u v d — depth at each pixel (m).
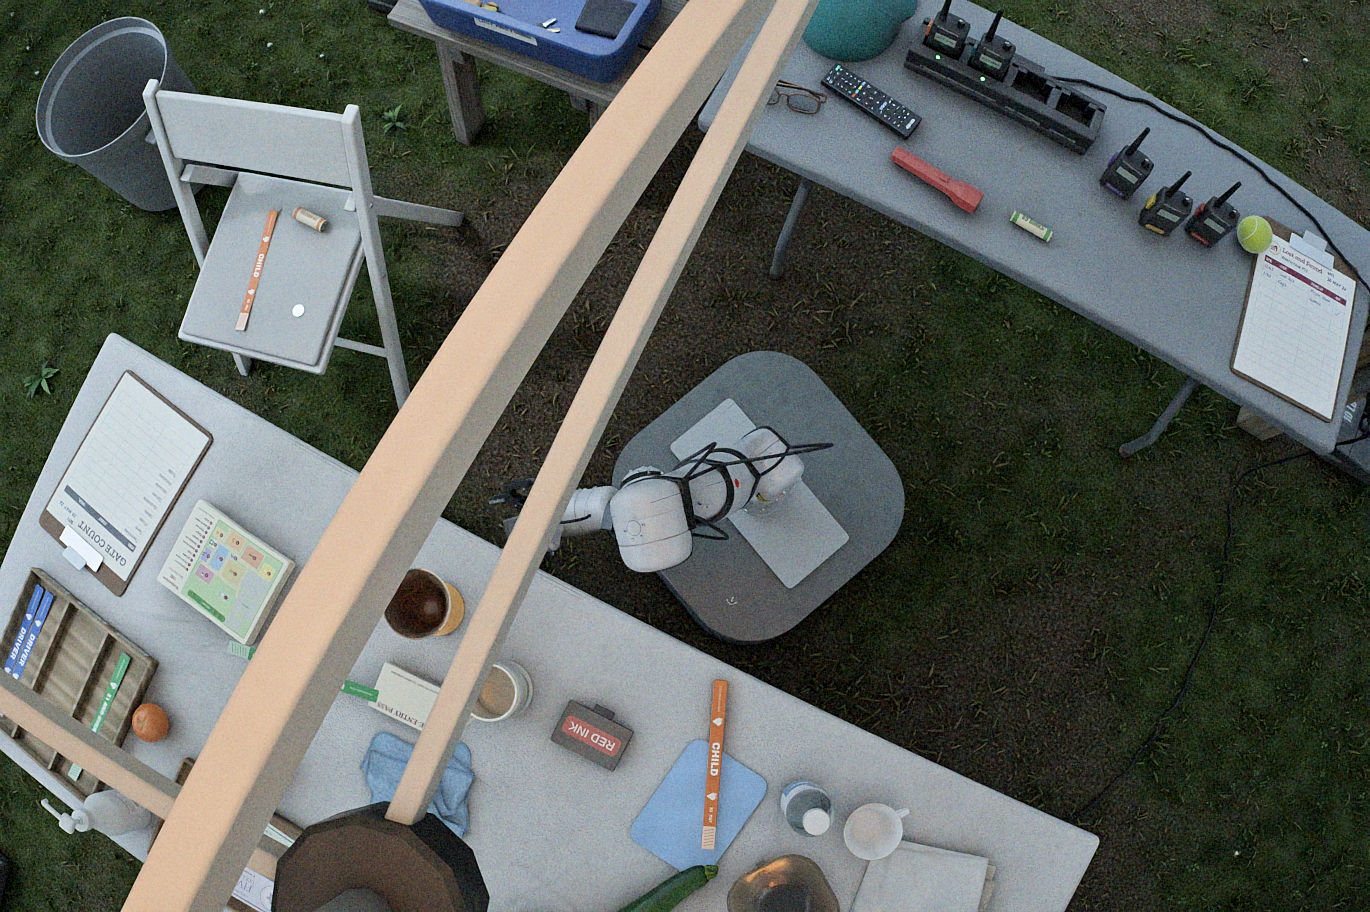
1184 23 2.511
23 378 2.381
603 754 1.490
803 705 1.517
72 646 1.529
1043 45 1.687
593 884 1.475
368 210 1.792
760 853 1.481
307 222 1.929
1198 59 2.491
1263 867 2.151
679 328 2.374
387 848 0.400
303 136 1.667
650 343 2.369
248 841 0.178
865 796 1.492
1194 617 2.255
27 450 2.349
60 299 2.414
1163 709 2.222
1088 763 2.206
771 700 1.517
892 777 1.496
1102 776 2.201
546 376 2.360
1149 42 2.498
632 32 1.835
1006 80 1.608
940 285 2.385
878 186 1.643
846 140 1.656
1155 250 1.624
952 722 2.228
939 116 1.663
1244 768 2.193
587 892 1.473
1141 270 1.618
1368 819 2.159
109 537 1.559
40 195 2.467
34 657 1.526
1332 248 1.626
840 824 1.486
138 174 2.211
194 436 1.584
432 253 2.411
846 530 1.998
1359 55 2.506
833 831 1.485
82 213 2.453
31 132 2.503
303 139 1.674
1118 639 2.250
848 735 1.507
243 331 1.918
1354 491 2.296
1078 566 2.278
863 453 2.021
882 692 2.241
